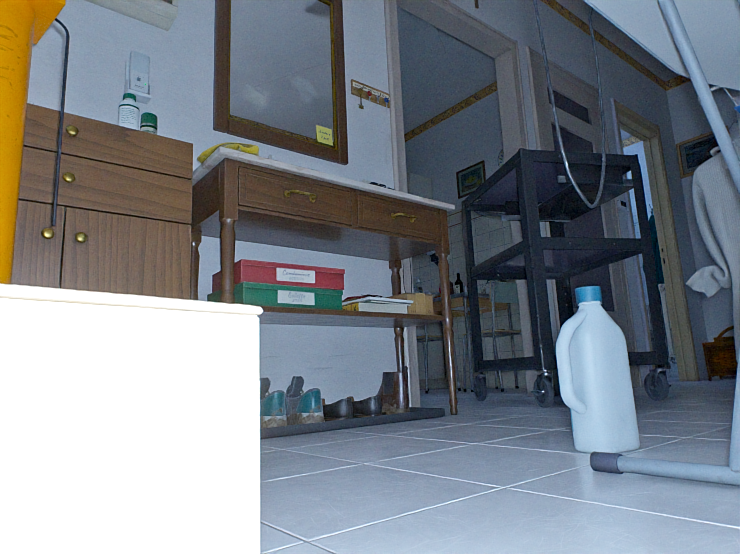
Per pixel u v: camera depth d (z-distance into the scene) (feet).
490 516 1.791
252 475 0.348
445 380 15.874
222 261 4.611
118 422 0.289
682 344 13.499
